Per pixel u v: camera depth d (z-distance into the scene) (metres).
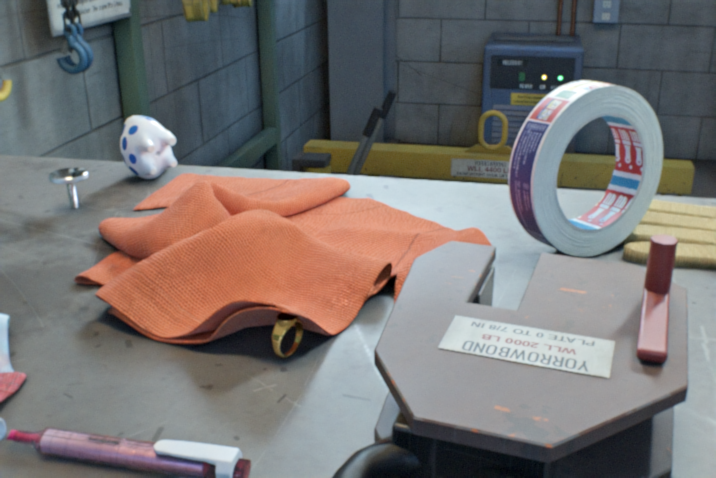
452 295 0.374
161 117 2.159
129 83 1.896
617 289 0.378
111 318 0.457
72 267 0.523
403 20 3.683
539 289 0.379
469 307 0.363
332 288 0.469
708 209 0.589
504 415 0.285
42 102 1.627
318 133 3.734
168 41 2.161
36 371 0.404
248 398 0.380
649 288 0.359
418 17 3.662
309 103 3.548
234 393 0.384
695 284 0.489
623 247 0.544
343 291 0.464
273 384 0.392
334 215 0.600
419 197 0.643
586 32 3.519
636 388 0.300
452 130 3.835
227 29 2.559
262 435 0.353
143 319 0.436
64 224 0.596
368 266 0.473
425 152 3.061
